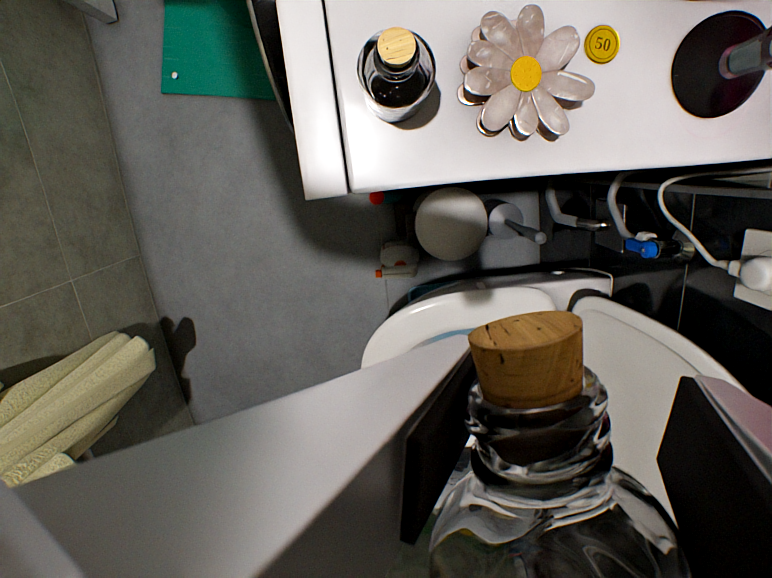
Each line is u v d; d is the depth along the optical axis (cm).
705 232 44.2
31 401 66.0
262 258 116.7
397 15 21.8
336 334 123.3
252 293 120.7
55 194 85.2
